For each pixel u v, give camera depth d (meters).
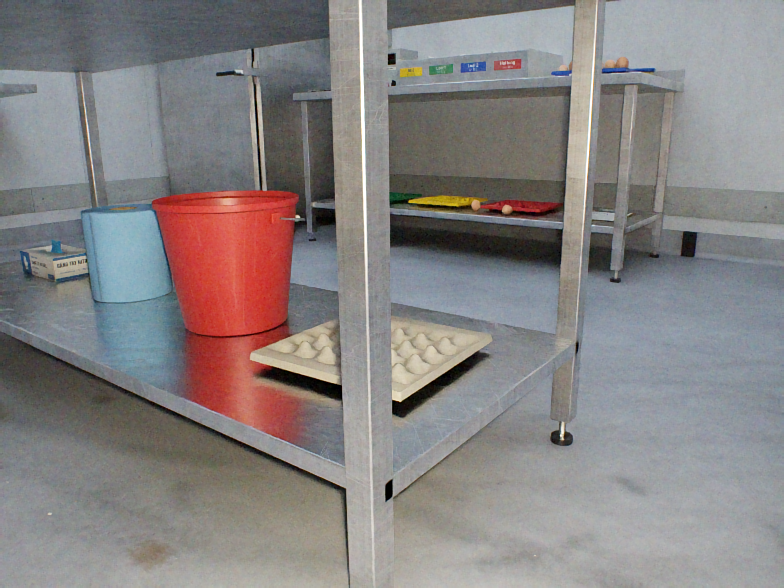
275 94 3.425
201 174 3.747
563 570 0.848
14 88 2.742
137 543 0.914
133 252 1.394
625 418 1.294
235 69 3.356
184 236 1.101
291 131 3.565
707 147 2.771
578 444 1.191
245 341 1.143
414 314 1.297
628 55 2.887
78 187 3.584
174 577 0.843
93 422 1.305
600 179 3.105
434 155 3.673
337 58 0.559
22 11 1.000
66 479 1.086
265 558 0.882
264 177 3.472
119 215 1.362
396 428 0.802
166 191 4.059
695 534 0.915
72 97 3.477
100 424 1.296
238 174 3.535
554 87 2.408
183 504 1.013
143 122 3.855
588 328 1.882
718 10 2.616
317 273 2.657
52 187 3.463
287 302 1.252
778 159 2.609
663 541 0.902
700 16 2.664
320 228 3.880
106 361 1.049
